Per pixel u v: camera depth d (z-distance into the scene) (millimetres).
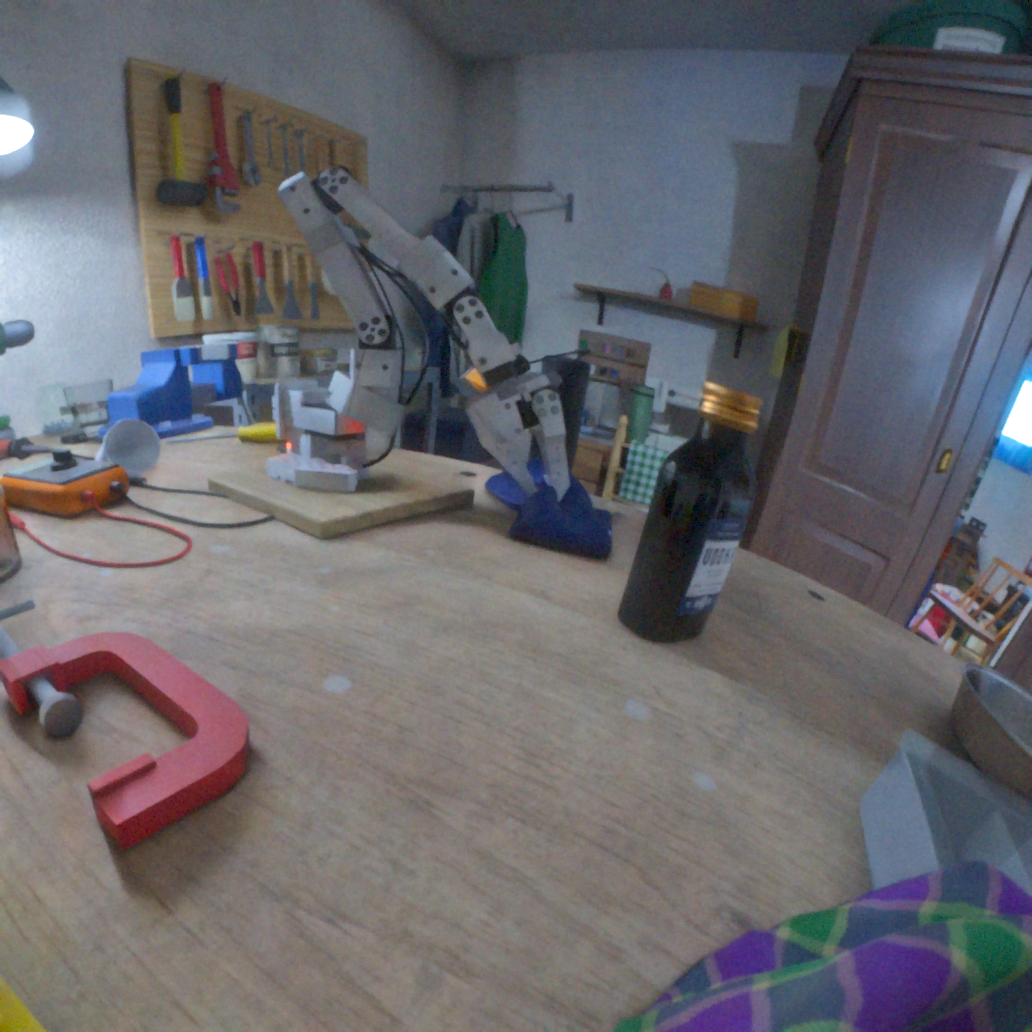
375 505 366
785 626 272
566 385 362
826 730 194
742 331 1131
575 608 276
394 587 294
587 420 1745
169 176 741
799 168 641
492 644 248
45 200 638
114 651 229
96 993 131
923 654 256
